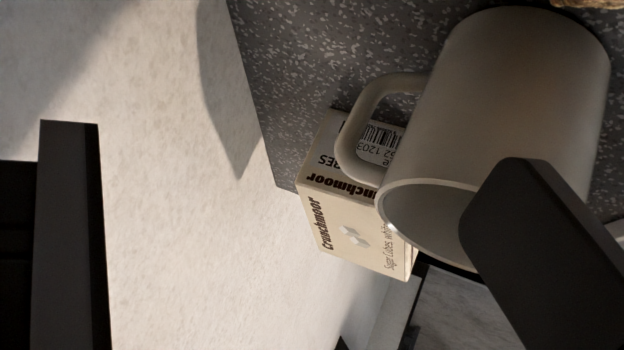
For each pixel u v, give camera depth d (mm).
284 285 696
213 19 314
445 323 3885
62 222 58
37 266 54
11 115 201
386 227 344
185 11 285
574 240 89
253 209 487
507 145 201
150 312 363
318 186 340
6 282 56
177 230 360
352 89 339
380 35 288
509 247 102
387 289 3029
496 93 213
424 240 262
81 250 57
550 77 215
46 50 207
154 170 308
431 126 219
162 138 305
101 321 51
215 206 405
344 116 360
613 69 245
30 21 195
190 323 437
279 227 585
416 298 3006
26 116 209
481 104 212
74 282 54
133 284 329
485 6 245
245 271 525
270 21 316
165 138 308
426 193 267
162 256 352
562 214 92
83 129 70
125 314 332
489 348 3960
